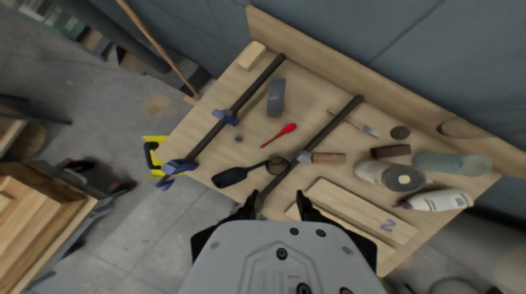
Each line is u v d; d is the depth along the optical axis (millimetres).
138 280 1324
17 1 935
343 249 70
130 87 1185
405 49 257
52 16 933
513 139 319
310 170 446
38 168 917
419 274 1226
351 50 313
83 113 1217
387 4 212
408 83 319
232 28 446
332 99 427
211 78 1157
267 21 325
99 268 1329
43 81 1207
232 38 498
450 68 250
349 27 270
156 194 1252
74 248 1253
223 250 70
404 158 433
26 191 798
